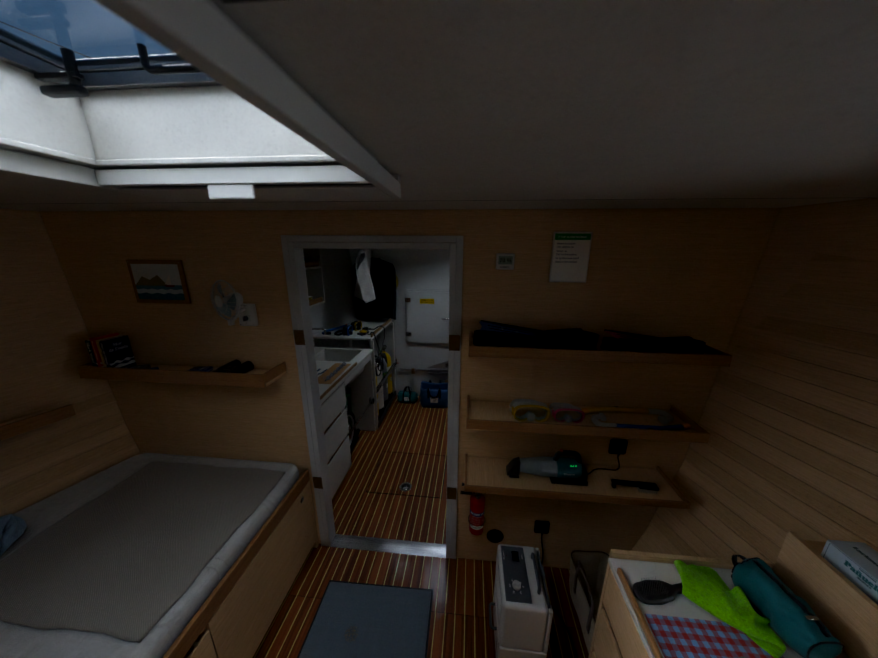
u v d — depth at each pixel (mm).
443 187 863
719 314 1335
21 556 1198
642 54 275
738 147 516
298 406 1672
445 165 639
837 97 348
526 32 248
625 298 1354
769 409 1209
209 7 204
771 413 1202
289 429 1720
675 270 1304
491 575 1759
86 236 1520
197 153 594
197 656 1066
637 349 1245
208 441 1798
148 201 1163
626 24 239
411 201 1116
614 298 1359
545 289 1377
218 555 1218
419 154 567
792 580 958
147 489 1537
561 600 1636
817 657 766
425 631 1493
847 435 1002
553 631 1502
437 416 3437
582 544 1742
